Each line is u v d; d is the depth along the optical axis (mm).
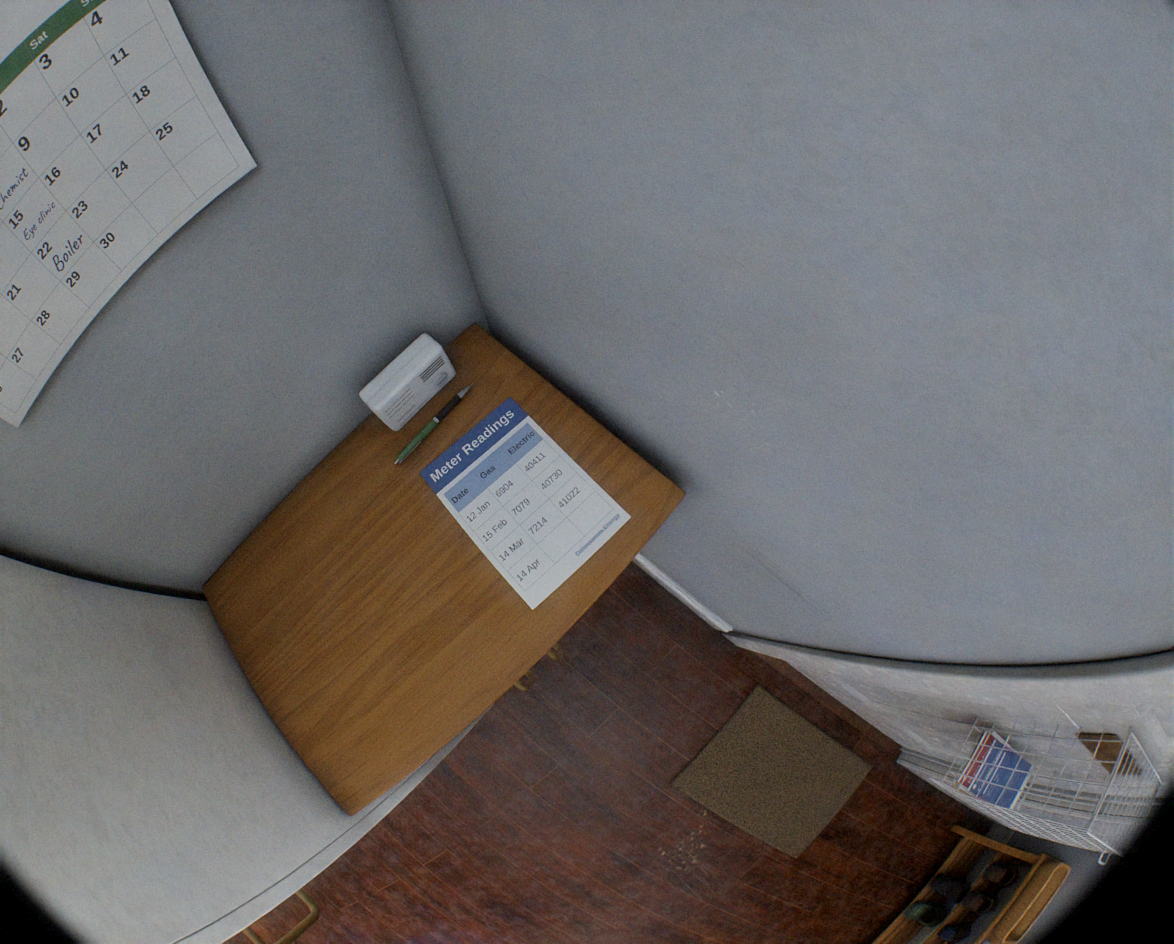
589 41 163
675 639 1054
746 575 563
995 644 193
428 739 333
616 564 417
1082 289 68
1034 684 141
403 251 412
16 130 69
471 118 276
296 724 332
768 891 563
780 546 408
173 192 192
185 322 260
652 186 213
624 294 310
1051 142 54
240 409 353
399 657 378
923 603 256
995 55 53
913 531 223
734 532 480
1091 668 88
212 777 193
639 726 937
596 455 478
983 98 66
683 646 1042
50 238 126
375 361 479
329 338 402
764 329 227
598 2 142
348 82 250
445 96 274
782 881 576
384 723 340
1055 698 119
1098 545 88
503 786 862
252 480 414
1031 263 84
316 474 486
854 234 144
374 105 281
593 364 443
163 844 88
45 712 85
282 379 380
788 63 112
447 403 523
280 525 454
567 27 163
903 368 164
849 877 512
